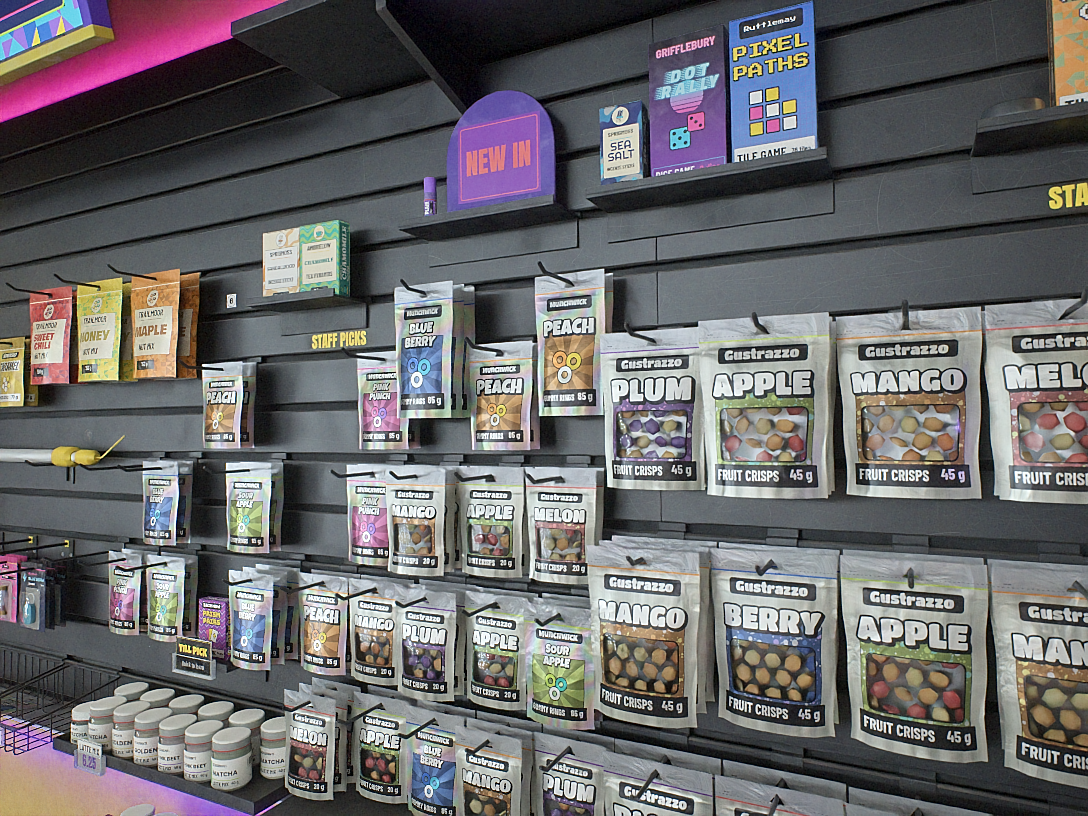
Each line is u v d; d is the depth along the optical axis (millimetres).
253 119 1152
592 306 817
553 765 769
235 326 1157
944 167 707
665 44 787
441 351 866
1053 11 634
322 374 1069
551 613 808
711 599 767
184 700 1135
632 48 860
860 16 746
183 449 1206
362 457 1051
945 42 709
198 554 1181
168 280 1136
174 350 1124
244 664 996
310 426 1077
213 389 1095
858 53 745
